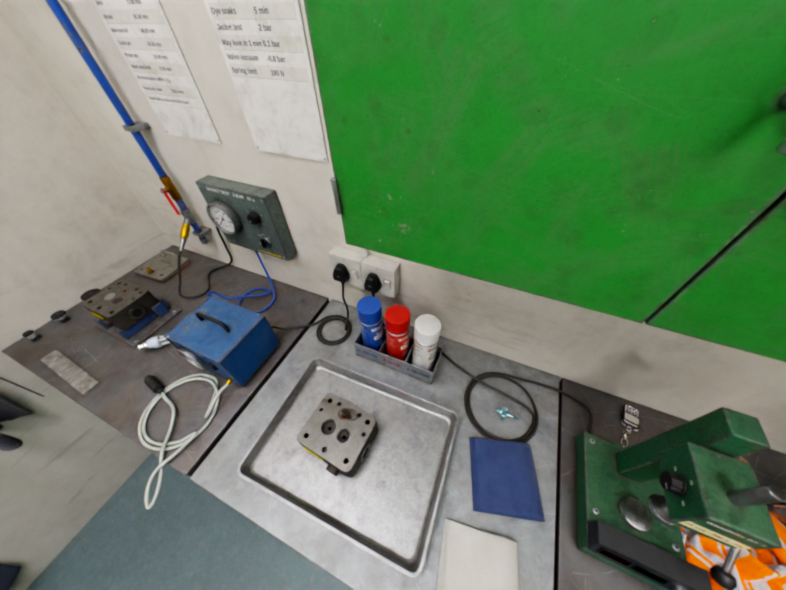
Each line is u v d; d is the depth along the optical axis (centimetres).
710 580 50.2
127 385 80.1
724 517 37.1
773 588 50.5
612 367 69.9
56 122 86.5
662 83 18.7
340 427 64.7
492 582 50.8
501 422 71.8
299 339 93.0
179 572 117.0
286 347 88.3
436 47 22.2
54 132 86.7
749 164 19.6
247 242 90.3
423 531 56.8
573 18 18.3
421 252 37.6
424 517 58.6
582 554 54.6
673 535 53.0
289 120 58.7
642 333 59.8
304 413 73.8
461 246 34.3
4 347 89.9
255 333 76.3
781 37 15.7
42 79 81.7
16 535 106.4
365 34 23.5
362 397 76.6
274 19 46.8
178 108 69.0
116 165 100.0
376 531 57.2
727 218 22.1
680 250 25.0
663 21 17.0
